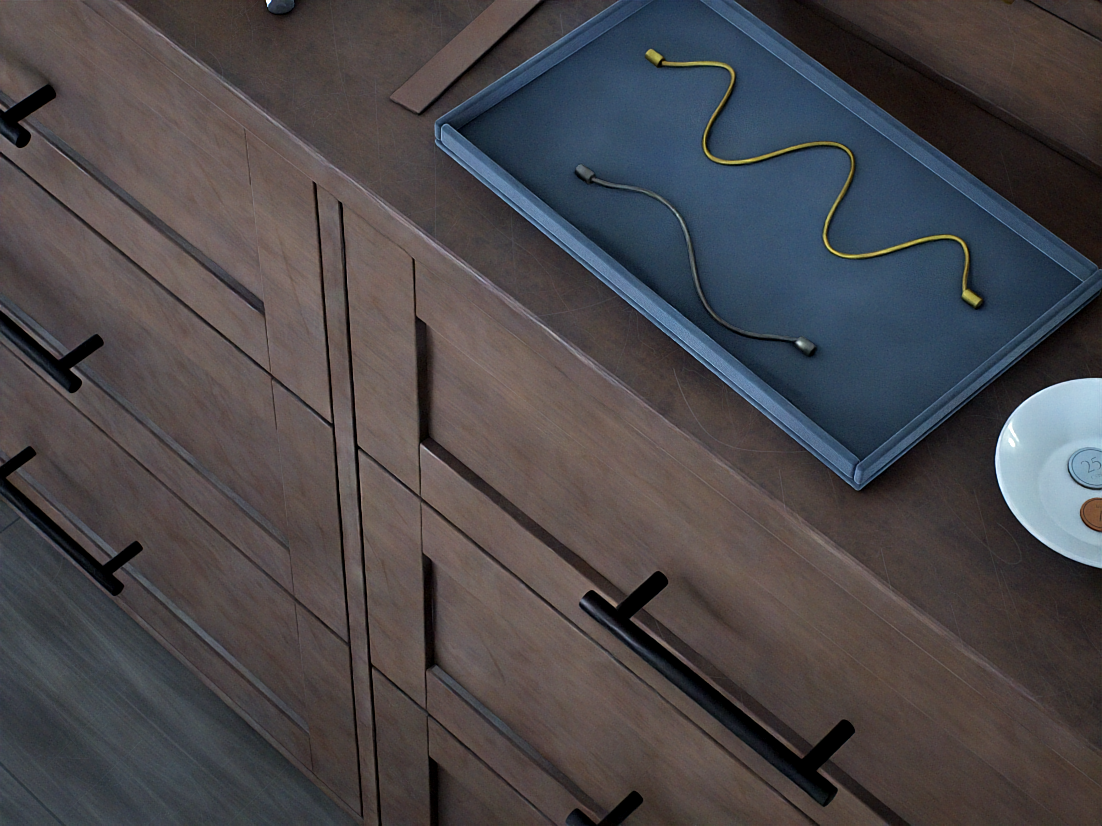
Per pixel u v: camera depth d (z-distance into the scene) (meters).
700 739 1.411
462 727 1.664
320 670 1.798
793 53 1.326
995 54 1.295
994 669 1.121
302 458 1.587
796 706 1.321
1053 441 1.184
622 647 1.413
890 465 1.187
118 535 1.975
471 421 1.399
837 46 1.353
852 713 1.281
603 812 1.591
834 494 1.176
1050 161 1.307
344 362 1.454
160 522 1.884
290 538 1.685
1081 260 1.243
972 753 1.218
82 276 1.698
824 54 1.350
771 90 1.326
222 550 1.797
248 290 1.512
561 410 1.296
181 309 1.585
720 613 1.320
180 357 1.657
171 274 1.563
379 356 1.416
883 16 1.333
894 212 1.276
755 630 1.303
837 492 1.176
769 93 1.324
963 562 1.155
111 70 1.447
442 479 1.453
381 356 1.414
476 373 1.359
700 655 1.366
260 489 1.694
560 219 1.250
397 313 1.367
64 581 2.152
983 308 1.239
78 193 1.594
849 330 1.229
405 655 1.661
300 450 1.581
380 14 1.359
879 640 1.202
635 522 1.329
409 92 1.321
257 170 1.387
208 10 1.358
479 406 1.380
